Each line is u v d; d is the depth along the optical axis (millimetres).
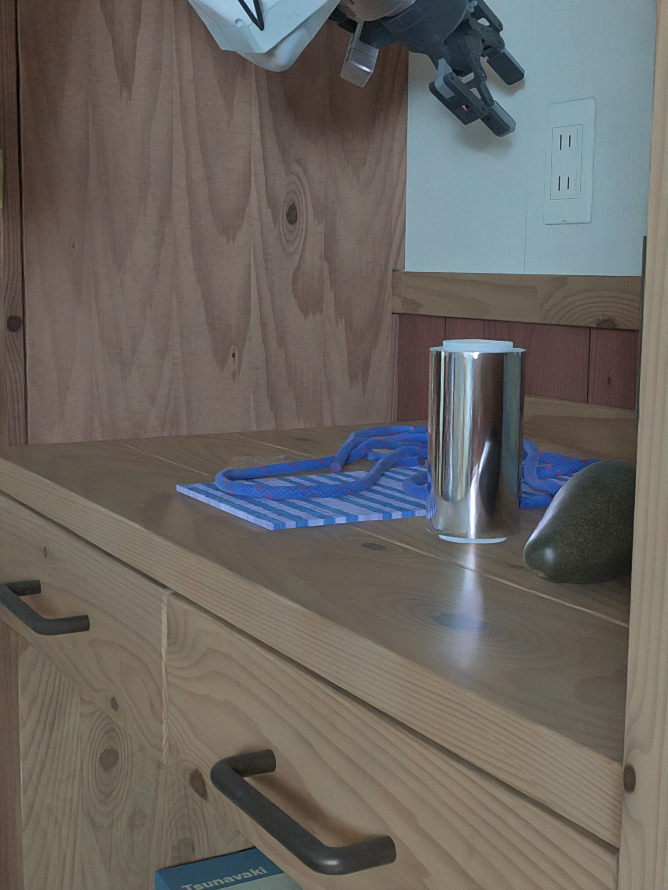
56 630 973
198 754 813
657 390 404
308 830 686
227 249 1436
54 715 1278
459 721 557
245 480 1043
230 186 1428
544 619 661
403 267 1553
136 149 1369
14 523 1152
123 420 1402
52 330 1350
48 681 1270
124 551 910
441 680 567
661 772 413
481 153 1408
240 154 1429
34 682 1263
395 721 611
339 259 1508
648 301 405
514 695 544
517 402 825
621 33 1207
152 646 871
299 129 1461
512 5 1345
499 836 535
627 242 1218
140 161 1373
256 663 730
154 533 861
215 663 780
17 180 1313
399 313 1558
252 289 1458
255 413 1481
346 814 649
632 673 422
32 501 1102
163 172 1388
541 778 509
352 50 1226
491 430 817
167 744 867
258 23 980
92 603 976
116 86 1350
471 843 553
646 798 420
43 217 1330
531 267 1345
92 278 1364
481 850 547
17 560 1152
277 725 711
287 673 696
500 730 531
